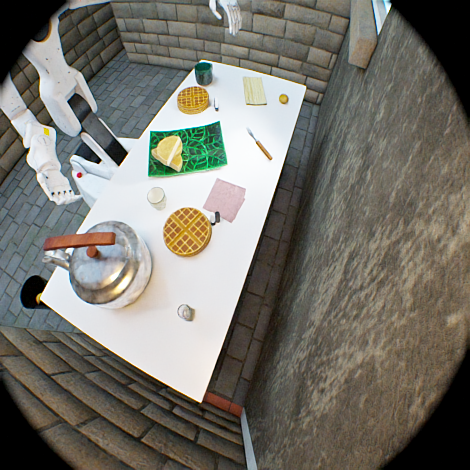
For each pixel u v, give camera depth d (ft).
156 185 2.910
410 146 1.109
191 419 2.806
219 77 3.896
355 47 2.239
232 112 3.480
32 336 2.628
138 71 8.041
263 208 2.764
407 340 0.754
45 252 1.713
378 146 1.580
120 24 6.977
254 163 3.049
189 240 2.465
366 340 1.038
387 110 1.539
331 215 2.423
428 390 0.570
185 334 2.190
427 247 0.799
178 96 3.479
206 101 3.434
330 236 2.238
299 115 6.887
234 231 2.641
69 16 6.057
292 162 6.065
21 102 2.338
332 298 1.683
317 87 6.614
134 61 8.270
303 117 6.846
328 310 1.682
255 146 3.177
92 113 3.443
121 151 4.067
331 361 1.331
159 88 7.501
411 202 0.993
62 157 6.272
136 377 3.400
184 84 3.817
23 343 2.300
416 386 0.625
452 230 0.680
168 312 2.275
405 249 0.950
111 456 1.448
